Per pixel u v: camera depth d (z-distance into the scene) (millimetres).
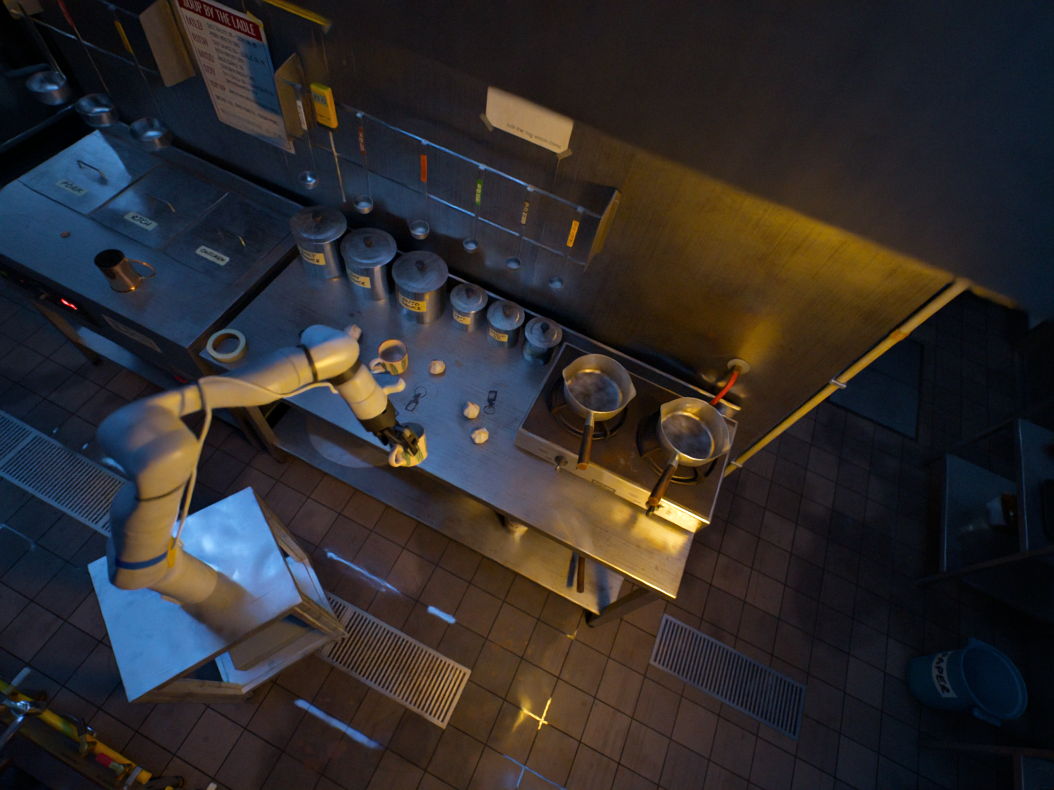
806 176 392
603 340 1671
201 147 1808
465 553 2142
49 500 2033
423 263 1564
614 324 1593
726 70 362
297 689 1837
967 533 2311
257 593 1260
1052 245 358
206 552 1290
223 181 1846
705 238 1238
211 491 2131
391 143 1430
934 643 2213
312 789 1708
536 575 1940
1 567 1902
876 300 1171
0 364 2279
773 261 1207
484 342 1692
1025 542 1919
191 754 1711
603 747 1871
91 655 1807
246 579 1272
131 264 1590
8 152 2882
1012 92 308
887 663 2146
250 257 1728
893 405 2818
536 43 403
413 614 2004
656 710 1951
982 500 2406
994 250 375
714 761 1895
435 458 1474
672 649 2064
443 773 1774
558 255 1349
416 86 1261
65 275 1610
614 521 1451
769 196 415
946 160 347
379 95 1327
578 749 1858
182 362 1667
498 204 1431
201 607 1230
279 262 1758
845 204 395
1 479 2049
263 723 1777
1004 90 309
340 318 1664
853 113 349
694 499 1385
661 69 379
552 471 1501
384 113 1363
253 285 1689
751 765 1904
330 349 899
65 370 2304
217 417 2289
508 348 1692
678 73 376
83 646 1817
